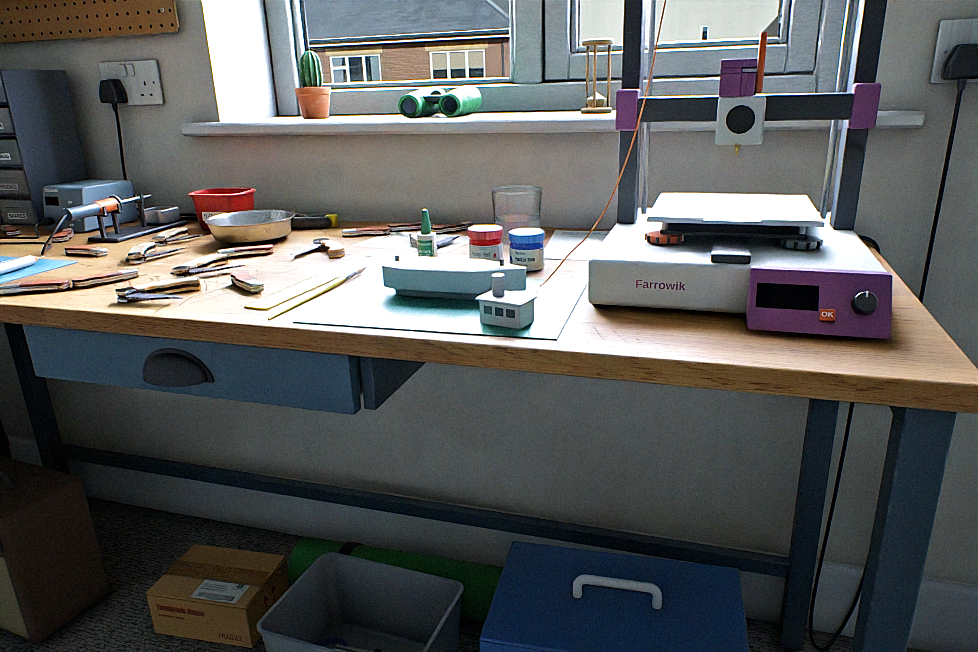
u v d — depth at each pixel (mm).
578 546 1473
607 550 1455
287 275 990
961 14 999
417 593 1335
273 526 1728
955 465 1203
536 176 1261
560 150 1233
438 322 766
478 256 990
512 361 701
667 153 1180
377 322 772
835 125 882
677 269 751
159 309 846
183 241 1241
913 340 678
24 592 1342
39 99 1408
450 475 1534
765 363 635
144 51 1422
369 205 1381
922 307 771
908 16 1018
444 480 1543
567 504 1467
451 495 1551
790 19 1253
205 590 1386
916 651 1314
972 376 594
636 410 1350
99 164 1549
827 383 614
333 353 765
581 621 1033
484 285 821
